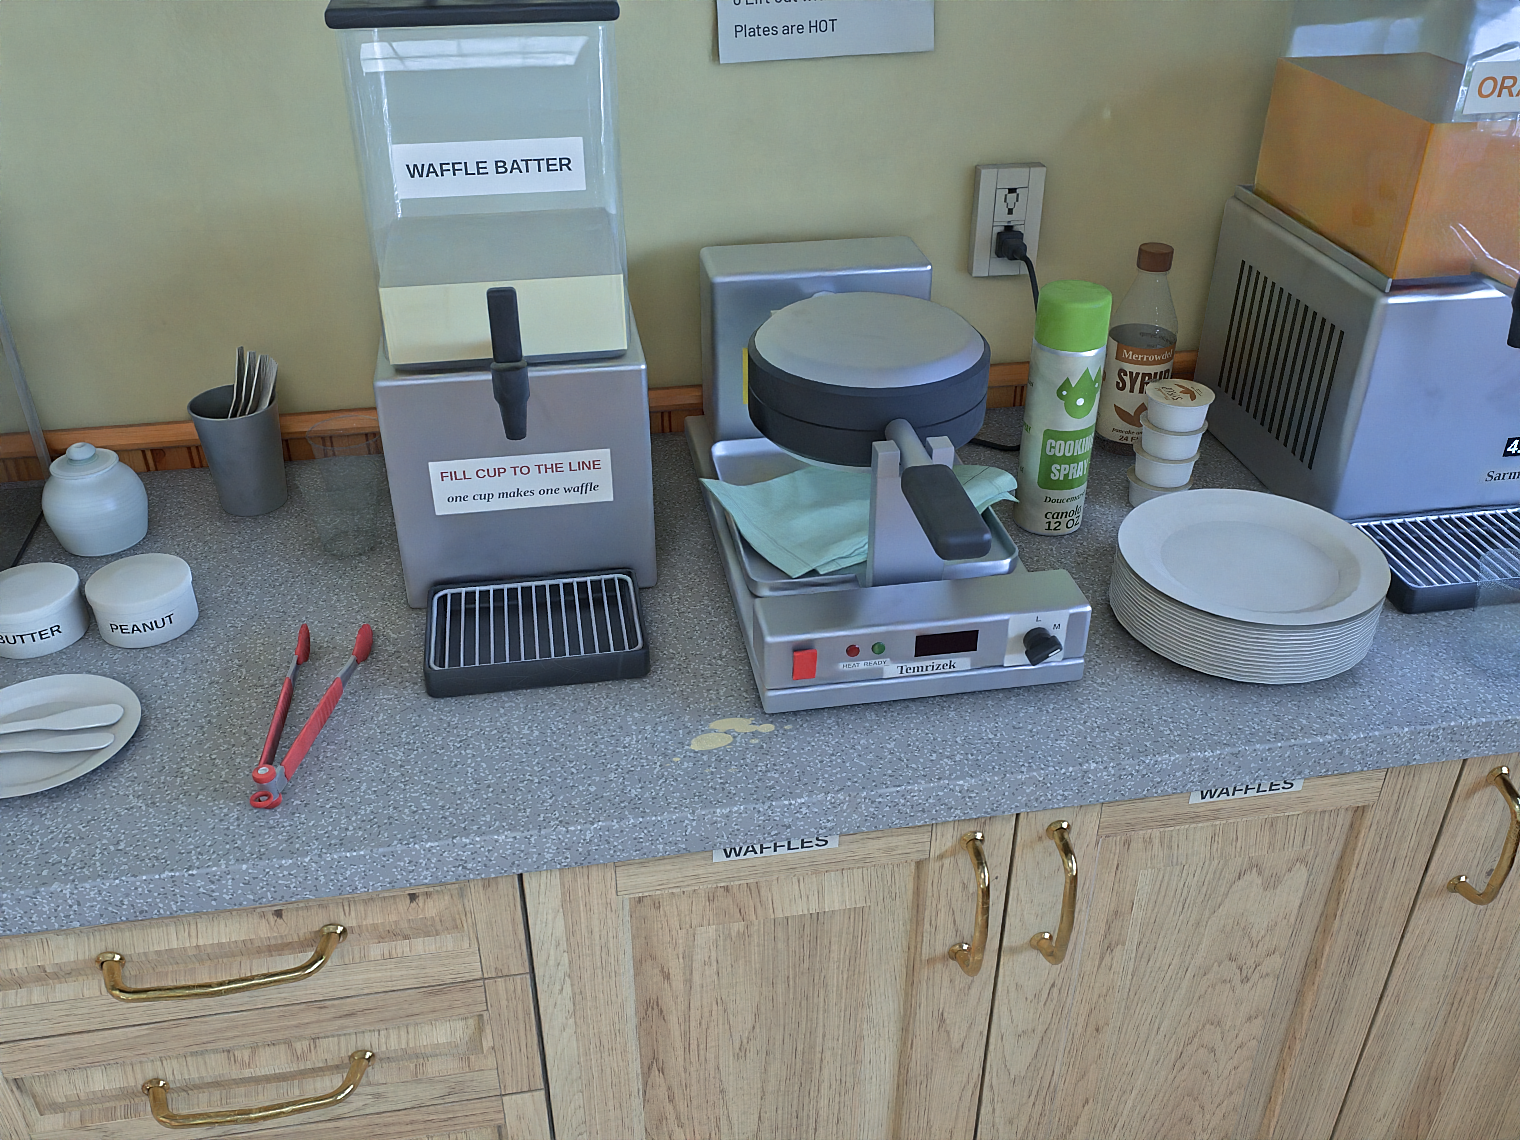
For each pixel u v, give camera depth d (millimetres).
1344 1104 1402
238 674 1124
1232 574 1148
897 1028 1225
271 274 1345
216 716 1077
